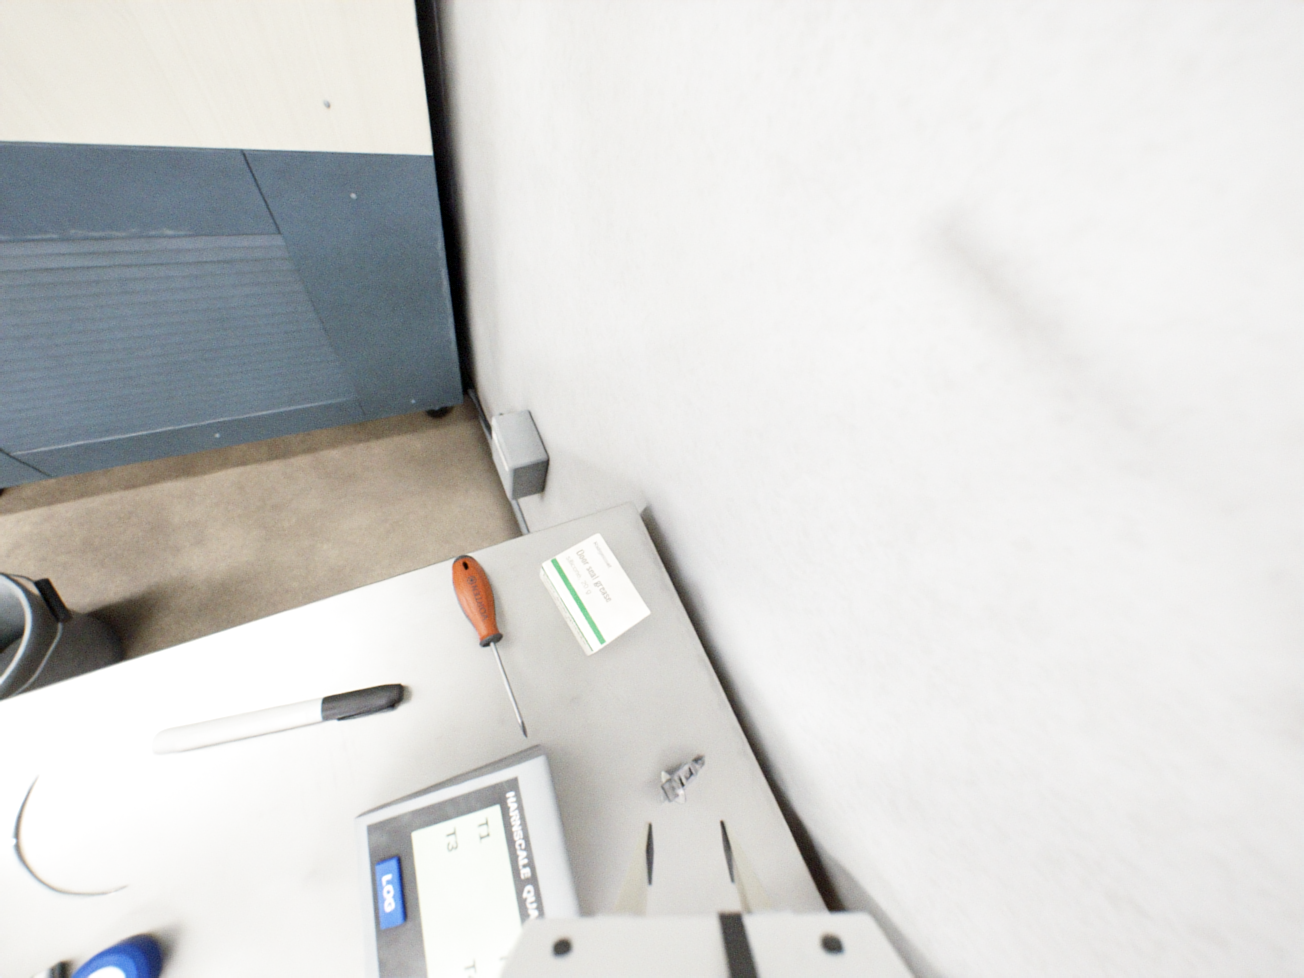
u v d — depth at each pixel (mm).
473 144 646
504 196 586
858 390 207
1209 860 143
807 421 239
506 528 1212
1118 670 150
